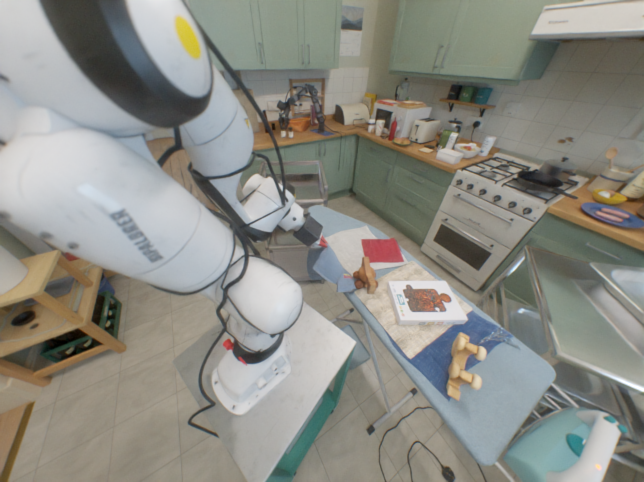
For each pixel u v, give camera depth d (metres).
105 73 0.128
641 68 1.169
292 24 1.817
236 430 0.488
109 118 0.158
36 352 1.338
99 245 0.168
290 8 1.751
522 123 1.648
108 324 1.486
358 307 0.748
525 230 1.374
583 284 0.823
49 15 0.112
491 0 1.368
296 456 0.922
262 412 0.514
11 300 0.948
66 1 0.110
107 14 0.115
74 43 0.118
